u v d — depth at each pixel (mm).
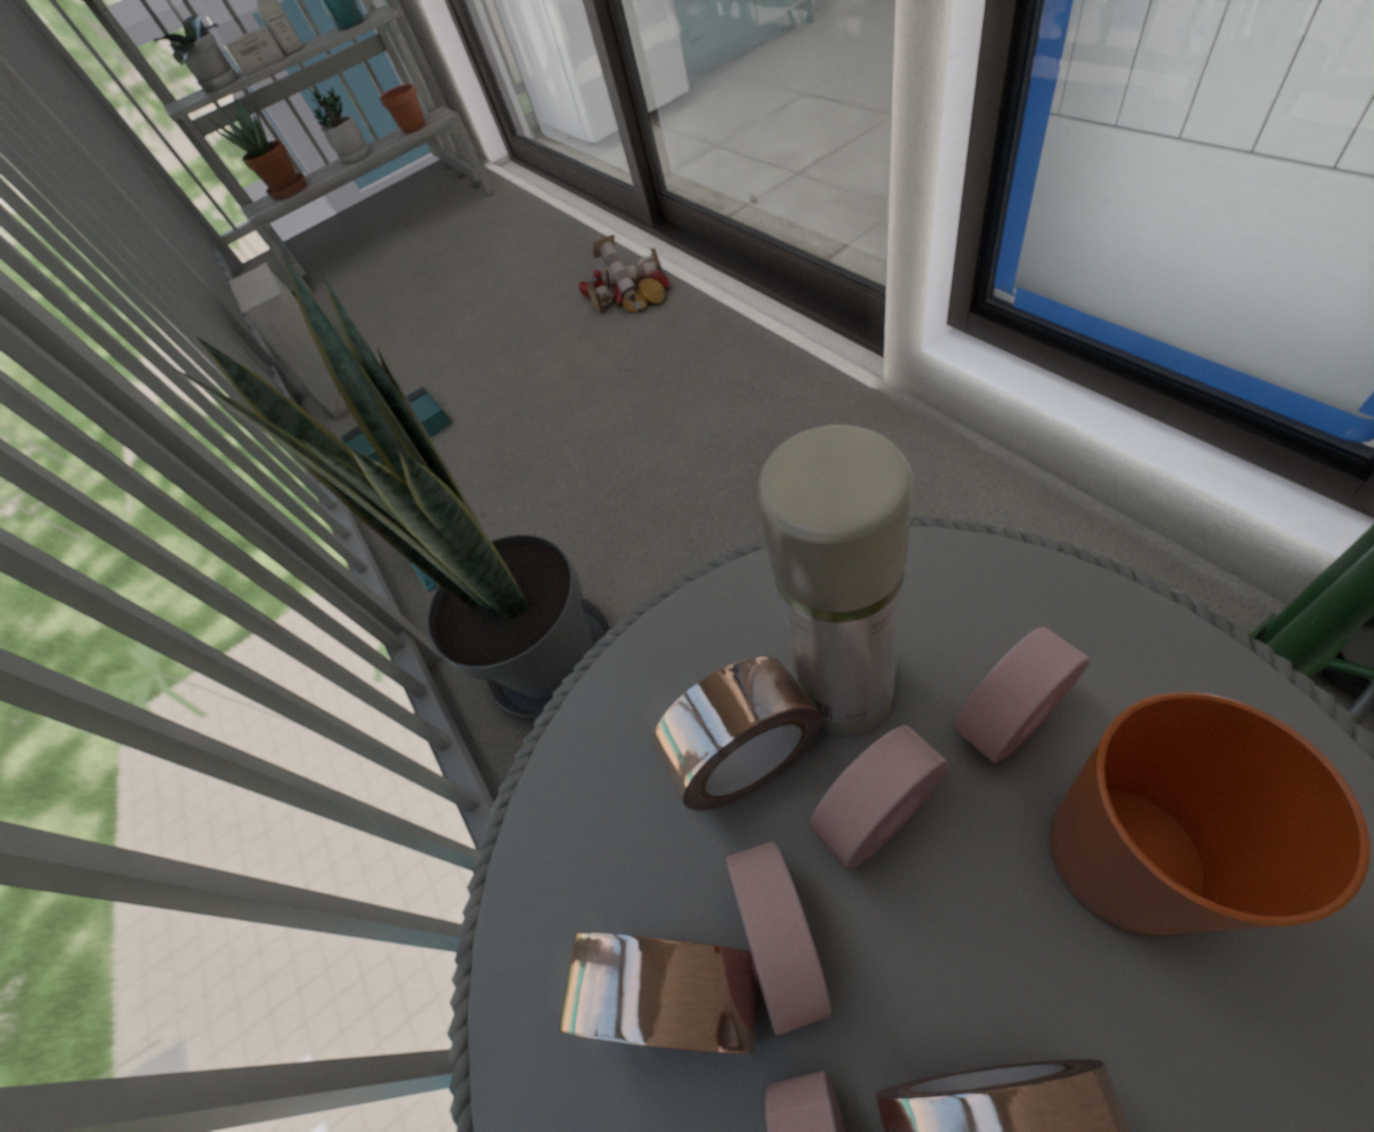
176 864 338
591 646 1058
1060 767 327
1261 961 268
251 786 461
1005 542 409
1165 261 966
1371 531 637
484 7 2296
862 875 318
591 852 353
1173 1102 250
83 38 1905
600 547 1222
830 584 233
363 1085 353
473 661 900
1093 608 371
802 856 329
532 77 2365
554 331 1700
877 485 218
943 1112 206
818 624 262
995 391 1085
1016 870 305
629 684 409
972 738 310
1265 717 227
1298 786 228
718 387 1420
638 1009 236
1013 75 834
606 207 2078
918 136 913
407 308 1956
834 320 1472
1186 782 279
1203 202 882
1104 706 339
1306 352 889
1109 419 989
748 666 313
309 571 863
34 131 1124
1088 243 1043
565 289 1814
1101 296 1079
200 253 1934
